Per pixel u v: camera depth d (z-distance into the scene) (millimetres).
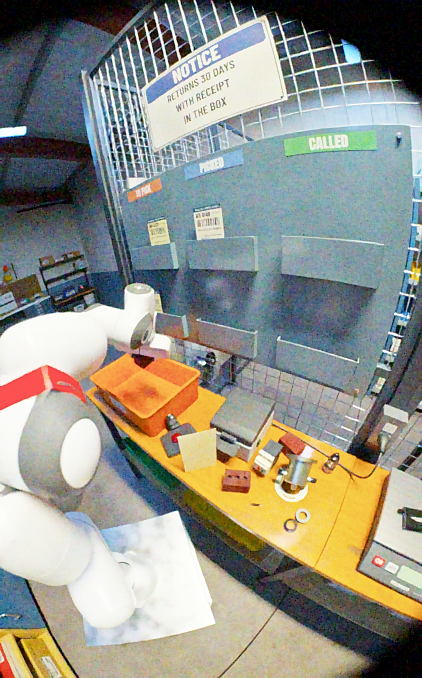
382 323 361
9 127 1064
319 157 280
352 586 249
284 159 331
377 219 271
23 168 2753
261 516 468
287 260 449
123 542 592
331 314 451
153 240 740
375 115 677
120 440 1271
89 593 229
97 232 4443
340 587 425
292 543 387
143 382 1060
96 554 299
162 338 710
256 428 577
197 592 432
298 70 774
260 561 657
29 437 154
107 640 320
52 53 674
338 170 271
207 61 254
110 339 528
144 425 743
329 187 305
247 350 683
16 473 152
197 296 755
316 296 460
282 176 359
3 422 164
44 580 171
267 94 254
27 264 4415
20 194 3560
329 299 438
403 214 226
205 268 638
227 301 673
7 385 187
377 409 449
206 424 780
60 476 155
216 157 428
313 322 498
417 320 297
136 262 859
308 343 536
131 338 511
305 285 467
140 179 842
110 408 942
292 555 363
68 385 218
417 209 740
